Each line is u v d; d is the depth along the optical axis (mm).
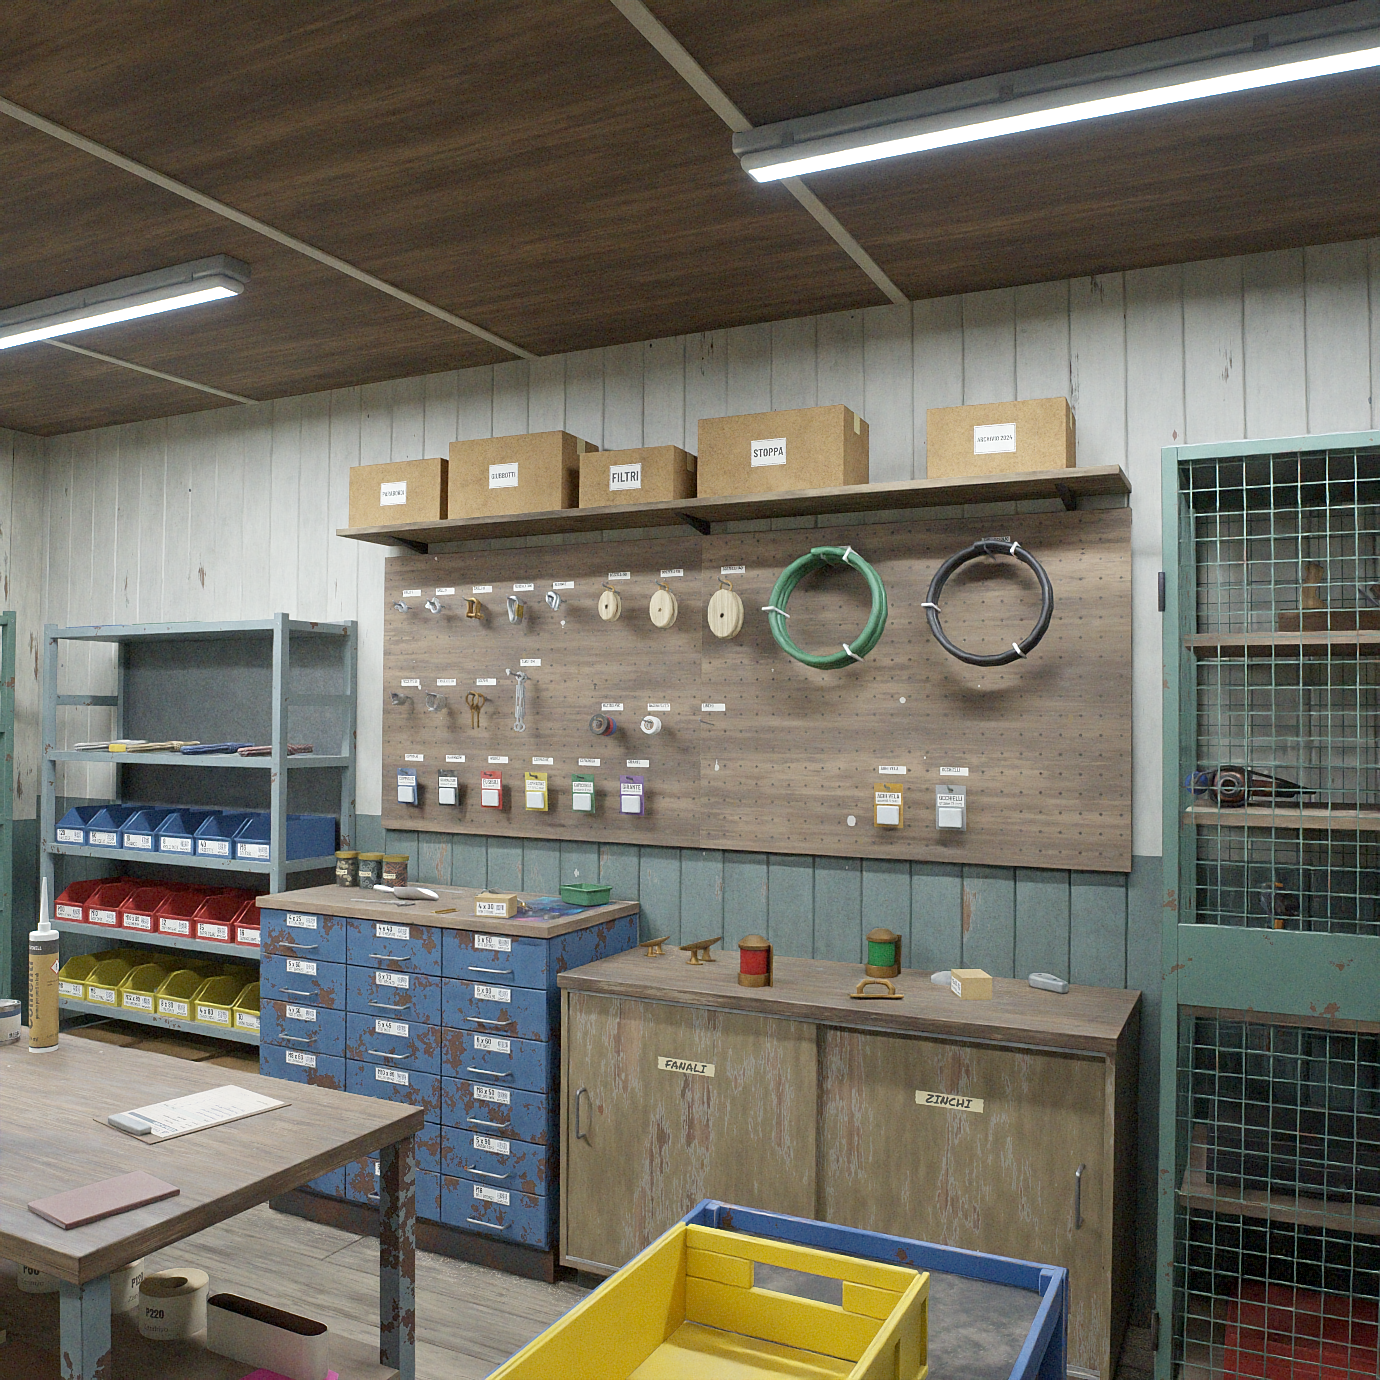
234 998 4176
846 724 3342
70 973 4412
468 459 3658
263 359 3895
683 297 3310
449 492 3683
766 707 3450
